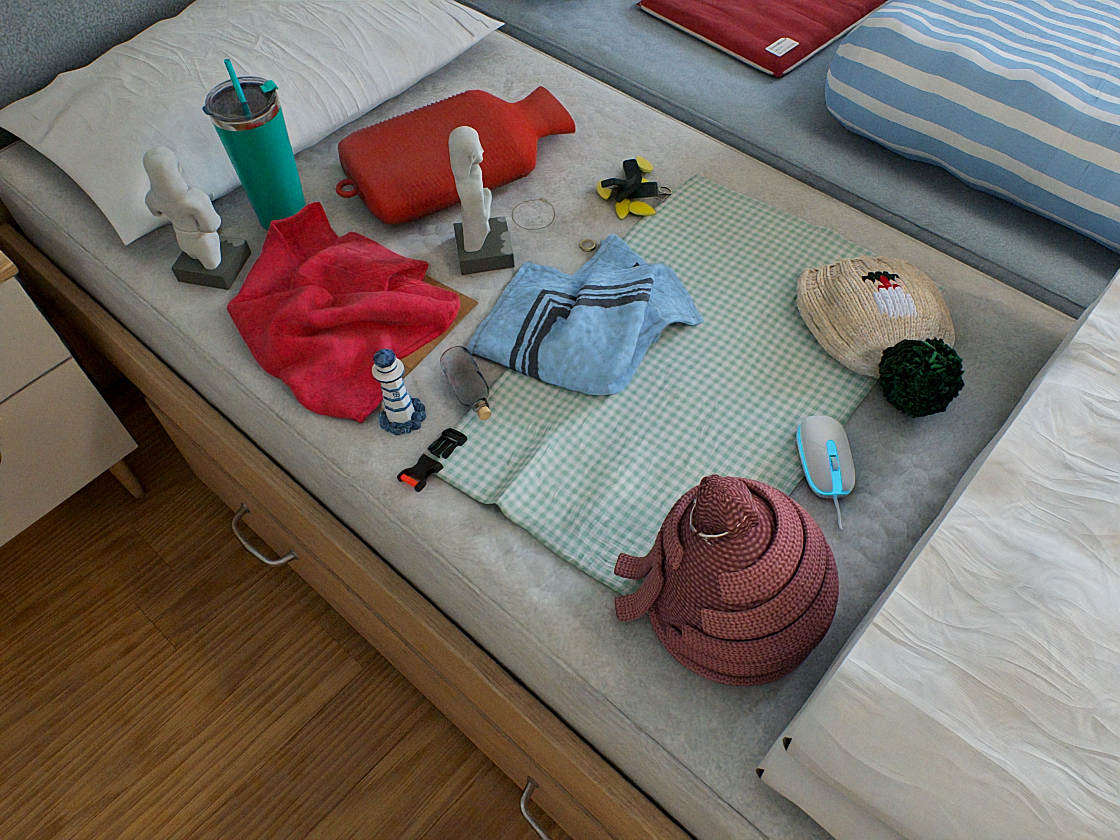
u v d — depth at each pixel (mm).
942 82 1185
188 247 1173
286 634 1519
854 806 725
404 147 1269
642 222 1256
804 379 1089
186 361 1207
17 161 1382
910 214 1268
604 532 976
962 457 1021
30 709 1458
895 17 1236
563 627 919
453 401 1088
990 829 609
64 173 1360
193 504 1673
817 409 1063
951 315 1145
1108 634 669
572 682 906
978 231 1233
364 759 1397
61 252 1346
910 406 1008
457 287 1198
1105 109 1125
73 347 1738
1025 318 1139
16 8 1341
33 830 1351
